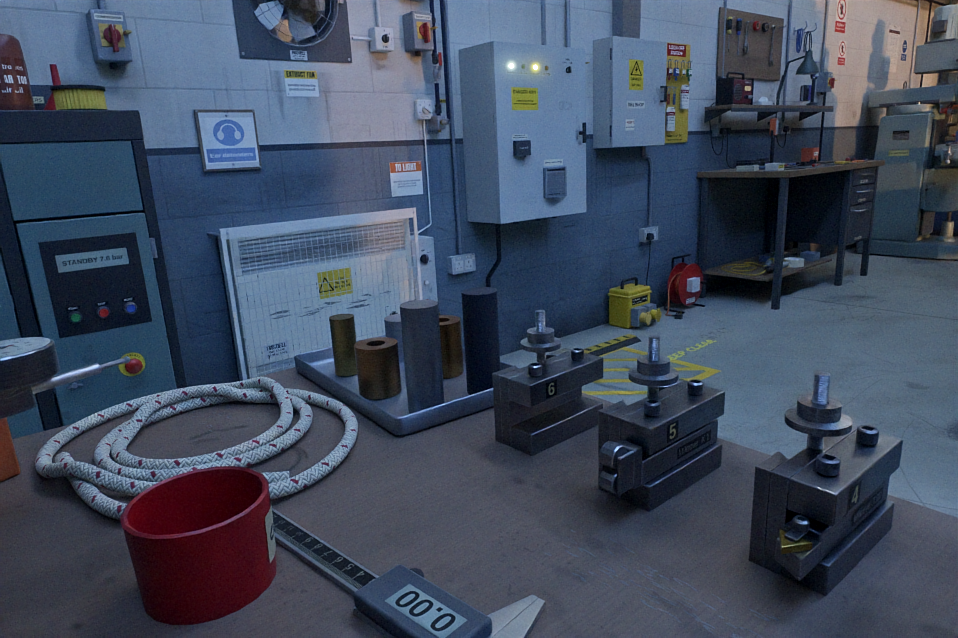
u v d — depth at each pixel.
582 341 3.678
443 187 3.062
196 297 2.428
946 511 1.863
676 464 0.410
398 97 2.828
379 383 0.582
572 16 3.402
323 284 2.589
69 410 1.559
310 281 2.552
